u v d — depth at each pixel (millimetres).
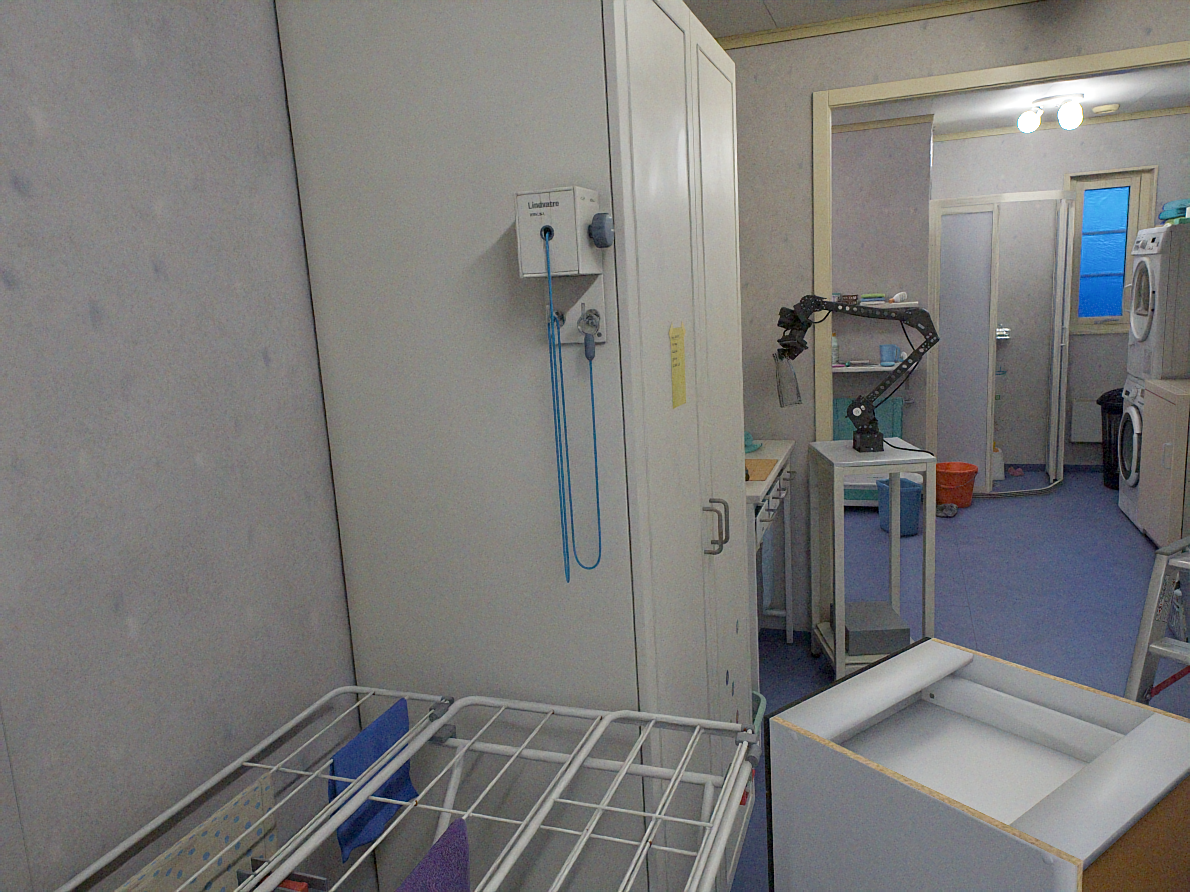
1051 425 6127
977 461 5911
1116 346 6269
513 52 1334
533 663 1532
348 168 1464
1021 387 6516
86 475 1128
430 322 1469
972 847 1242
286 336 1485
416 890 1032
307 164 1487
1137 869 1274
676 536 1648
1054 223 6246
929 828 1294
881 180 5635
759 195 3485
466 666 1580
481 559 1526
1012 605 4080
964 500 5720
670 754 1614
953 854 1269
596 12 1283
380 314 1498
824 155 3368
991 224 5613
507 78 1345
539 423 1440
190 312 1288
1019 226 6319
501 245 1401
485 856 1647
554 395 1386
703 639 1878
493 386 1454
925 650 1761
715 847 1059
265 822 1283
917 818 1309
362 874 1709
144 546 1214
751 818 2597
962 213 5650
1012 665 1677
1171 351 4762
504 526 1499
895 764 1587
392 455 1545
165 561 1248
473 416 1477
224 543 1354
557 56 1314
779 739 1515
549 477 1453
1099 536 5006
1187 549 2444
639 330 1408
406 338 1490
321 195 1490
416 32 1379
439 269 1445
